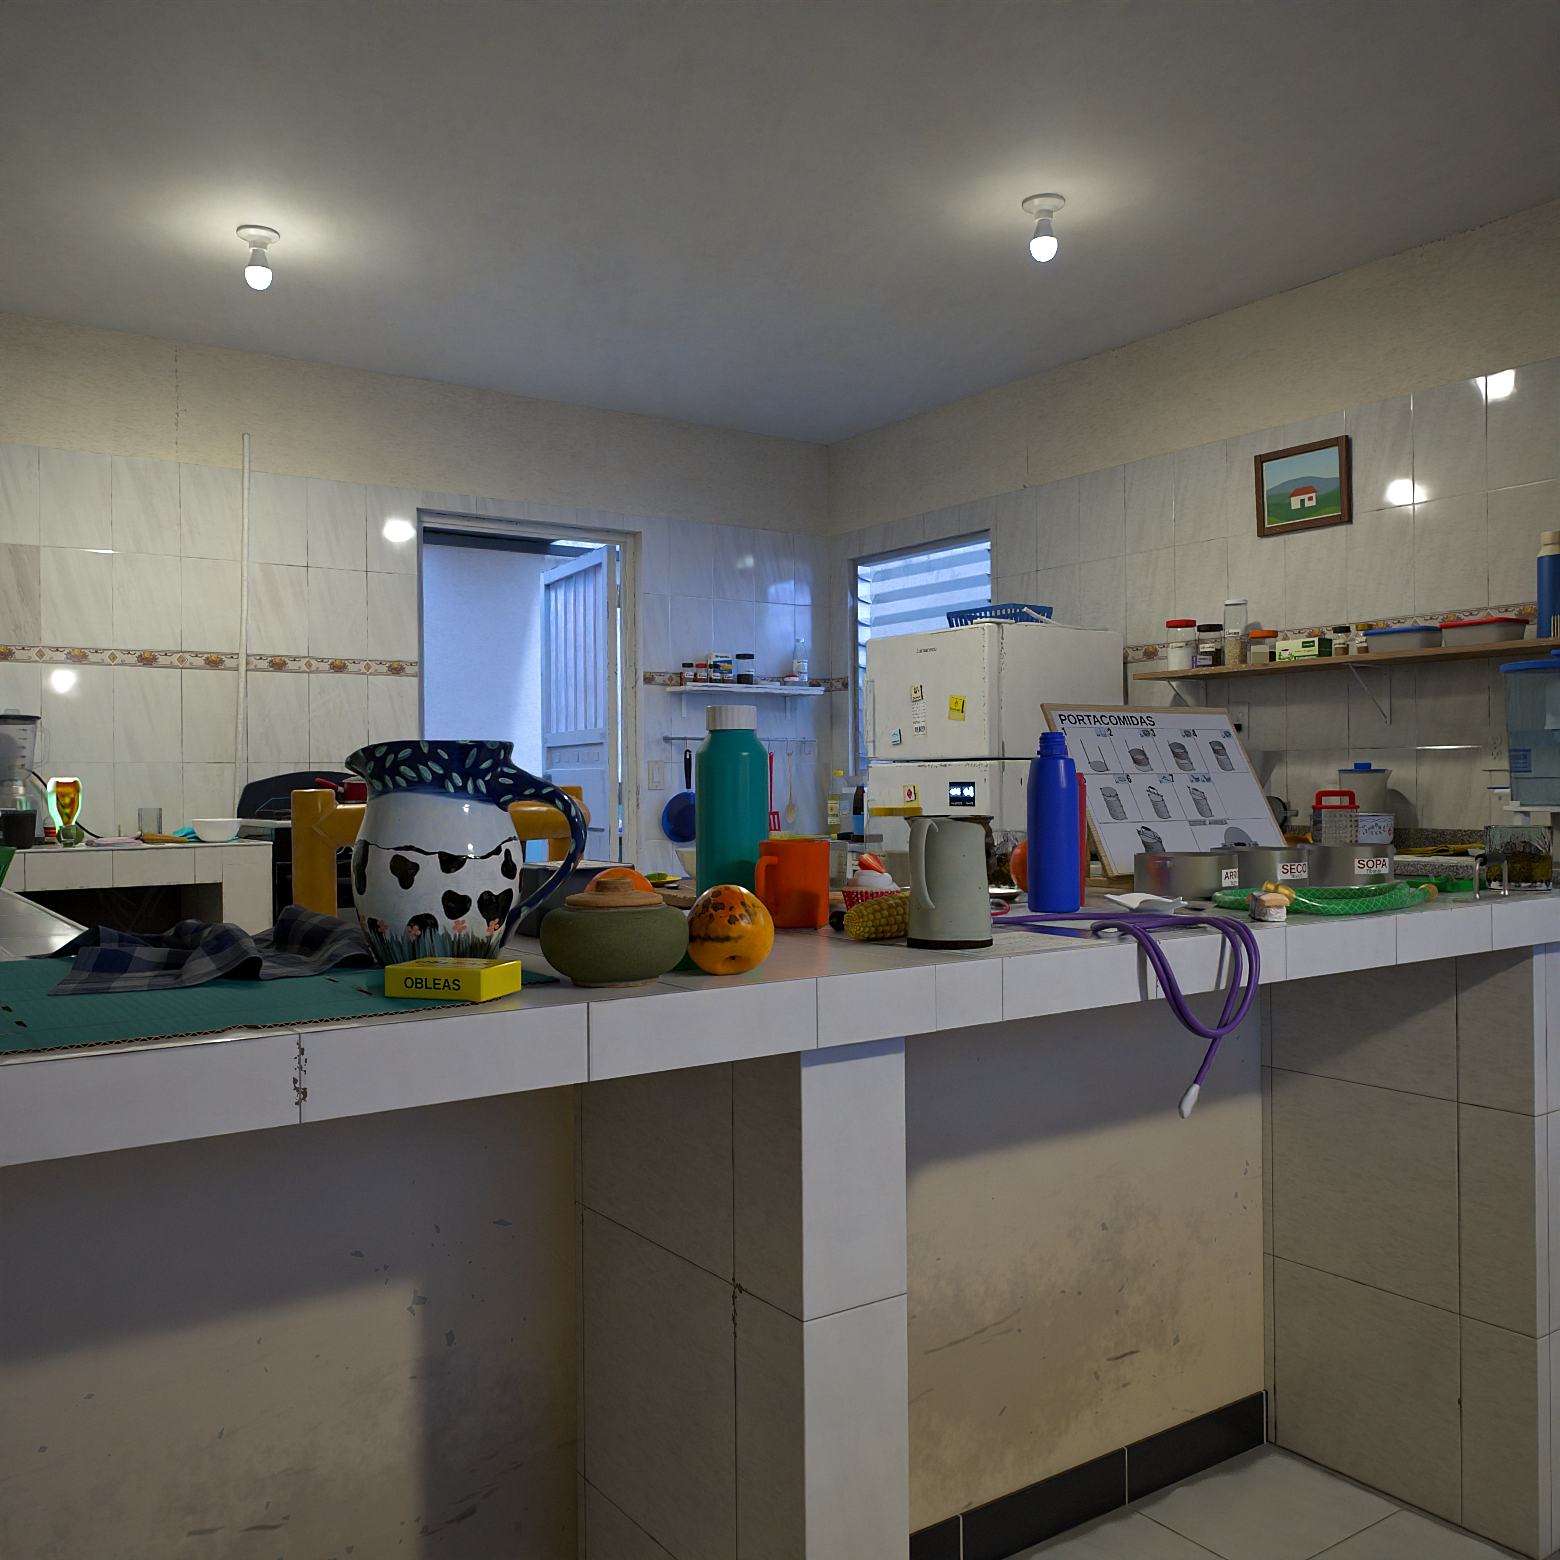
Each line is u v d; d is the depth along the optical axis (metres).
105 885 3.839
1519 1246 1.942
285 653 4.639
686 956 1.224
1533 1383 1.928
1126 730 2.235
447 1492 1.492
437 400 4.944
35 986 1.143
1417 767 3.770
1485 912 1.778
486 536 8.100
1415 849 3.547
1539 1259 1.927
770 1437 1.260
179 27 2.619
